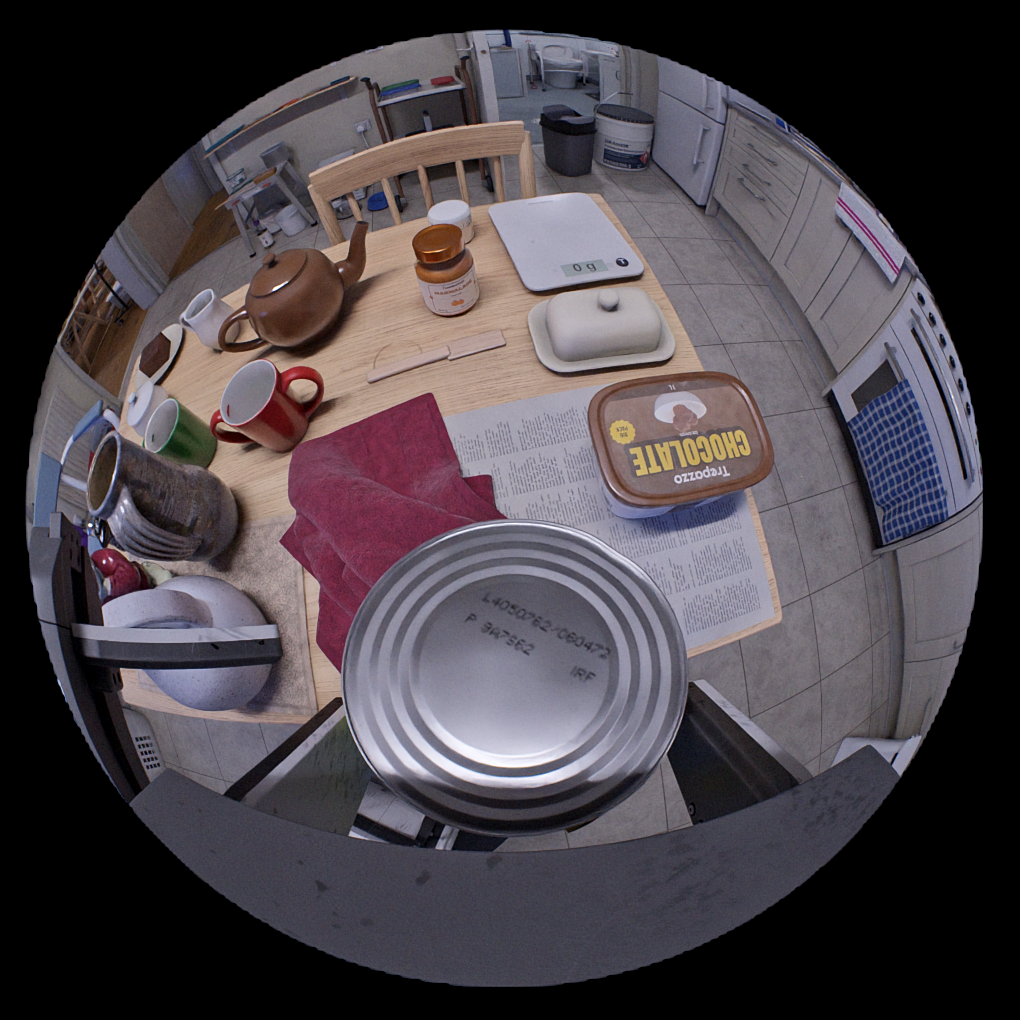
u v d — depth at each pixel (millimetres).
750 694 1010
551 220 515
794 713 971
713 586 393
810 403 1222
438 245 392
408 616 93
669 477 332
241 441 447
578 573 99
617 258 484
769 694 1002
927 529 731
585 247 495
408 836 397
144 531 258
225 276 1651
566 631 90
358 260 457
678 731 80
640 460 337
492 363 473
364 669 85
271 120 940
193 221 2040
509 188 1601
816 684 984
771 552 1111
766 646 1042
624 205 1528
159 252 1607
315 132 1219
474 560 102
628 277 498
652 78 1004
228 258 1705
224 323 412
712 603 389
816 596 1059
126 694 396
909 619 812
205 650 69
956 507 522
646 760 70
